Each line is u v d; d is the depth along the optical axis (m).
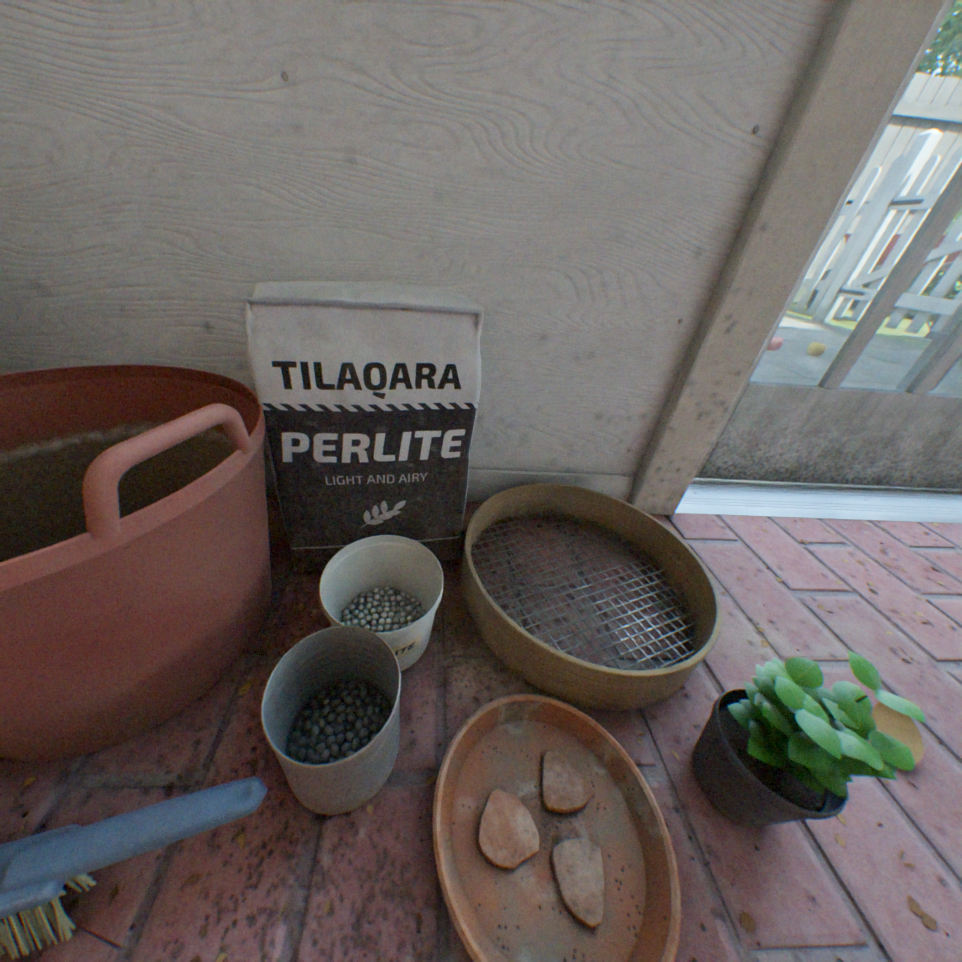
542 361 0.540
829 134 0.391
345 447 0.411
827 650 0.471
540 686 0.400
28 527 0.429
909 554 0.642
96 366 0.429
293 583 0.496
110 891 0.263
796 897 0.286
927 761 0.373
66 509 0.455
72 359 0.517
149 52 0.360
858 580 0.579
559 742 0.355
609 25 0.360
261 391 0.365
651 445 0.617
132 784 0.314
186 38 0.355
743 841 0.311
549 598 0.486
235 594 0.355
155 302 0.480
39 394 0.411
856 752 0.233
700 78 0.382
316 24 0.353
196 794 0.255
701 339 0.513
